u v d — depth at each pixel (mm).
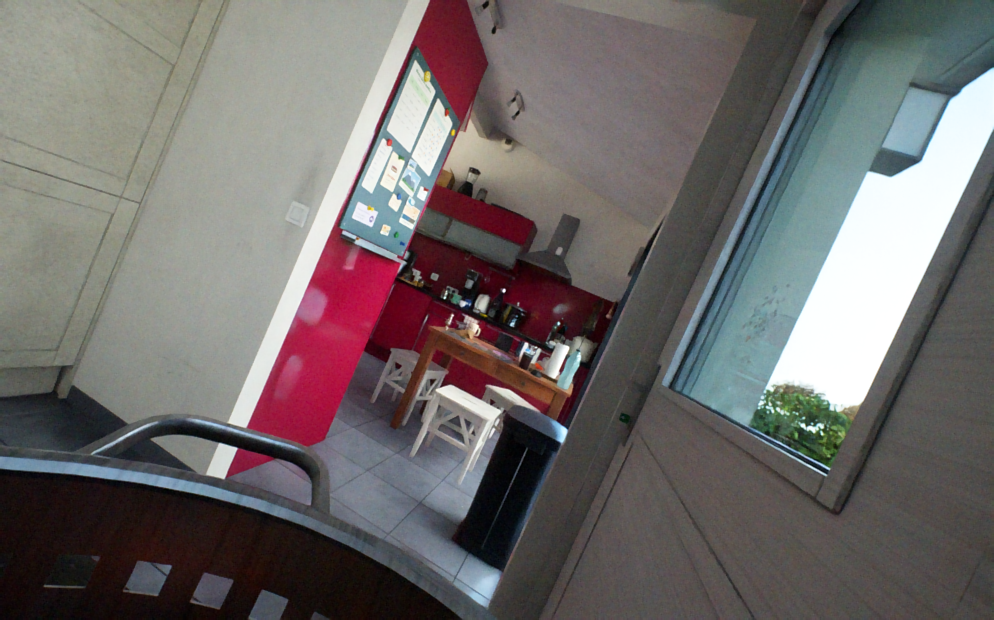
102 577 91
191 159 1561
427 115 1780
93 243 1498
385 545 103
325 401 2018
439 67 1735
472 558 1755
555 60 2654
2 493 83
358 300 1912
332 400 2078
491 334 3936
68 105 1287
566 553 1083
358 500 1803
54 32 1196
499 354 2776
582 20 2150
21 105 1196
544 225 4479
